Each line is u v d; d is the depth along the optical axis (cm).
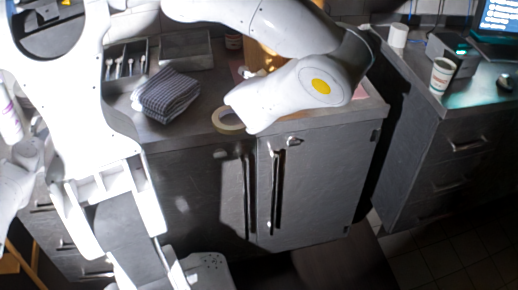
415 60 137.4
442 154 135.1
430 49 136.2
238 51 135.2
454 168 145.2
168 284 101.3
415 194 149.7
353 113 112.3
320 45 47.6
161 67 120.9
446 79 116.2
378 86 159.8
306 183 132.3
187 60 121.6
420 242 182.3
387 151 161.3
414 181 142.6
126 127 63.5
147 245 83.1
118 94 115.5
